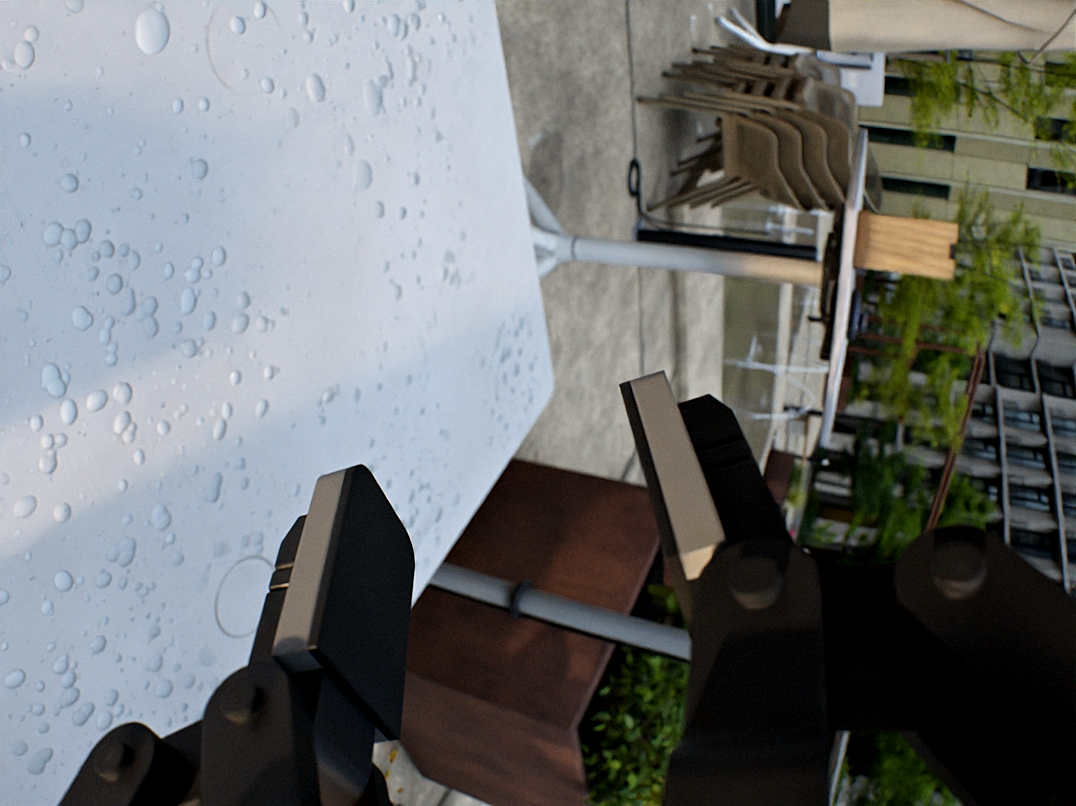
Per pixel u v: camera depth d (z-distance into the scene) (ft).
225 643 1.665
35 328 1.122
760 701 0.187
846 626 0.212
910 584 0.197
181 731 0.271
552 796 6.353
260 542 1.733
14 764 1.149
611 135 9.982
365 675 0.298
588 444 11.159
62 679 1.247
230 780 0.224
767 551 0.228
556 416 9.822
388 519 0.381
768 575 0.215
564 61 8.271
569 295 9.539
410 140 1.998
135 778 0.235
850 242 4.383
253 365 1.627
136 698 1.425
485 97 2.307
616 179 10.422
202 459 1.531
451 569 3.759
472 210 2.364
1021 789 0.186
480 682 5.644
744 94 9.955
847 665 0.203
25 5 0.964
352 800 0.270
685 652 3.194
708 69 11.240
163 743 0.255
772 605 0.211
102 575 1.320
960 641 0.175
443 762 7.057
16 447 1.120
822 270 5.447
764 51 12.411
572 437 10.494
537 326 2.961
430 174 2.116
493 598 3.621
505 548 6.720
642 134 11.165
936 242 4.395
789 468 33.172
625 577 6.241
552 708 5.365
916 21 3.626
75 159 1.126
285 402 1.744
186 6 1.249
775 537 0.252
